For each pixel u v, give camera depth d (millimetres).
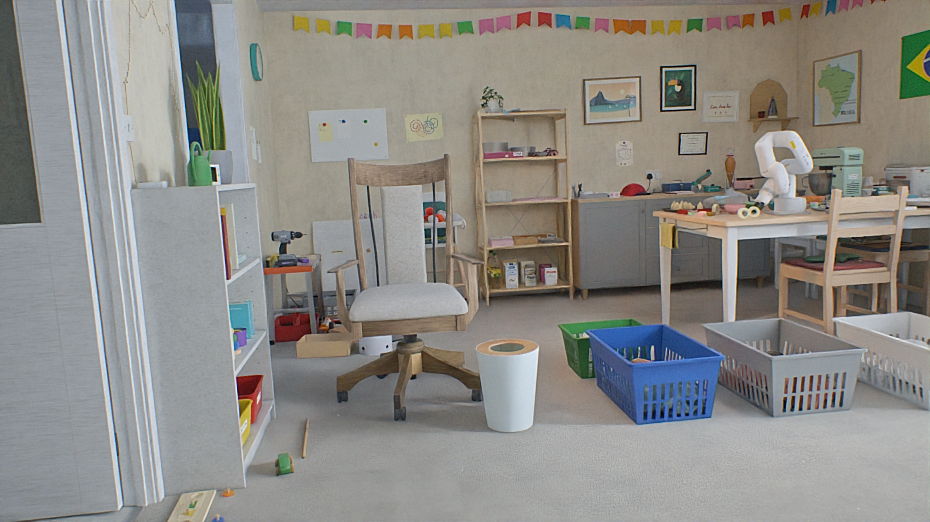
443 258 5368
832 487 2086
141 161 2251
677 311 4620
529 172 5375
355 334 2754
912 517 1895
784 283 3708
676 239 3749
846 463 2243
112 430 2120
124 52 2159
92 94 1994
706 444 2444
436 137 5239
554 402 2951
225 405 2220
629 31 5302
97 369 2066
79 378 2063
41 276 2011
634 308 4778
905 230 4279
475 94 5239
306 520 2033
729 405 2819
